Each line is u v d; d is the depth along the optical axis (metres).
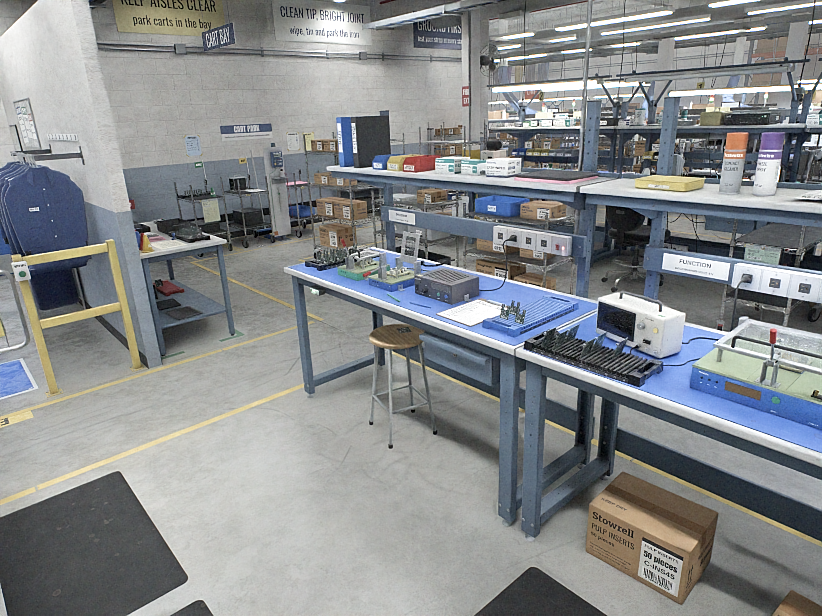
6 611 2.194
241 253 7.873
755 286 2.062
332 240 7.056
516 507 2.508
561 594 2.157
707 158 5.920
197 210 8.459
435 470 2.949
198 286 6.393
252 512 2.691
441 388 3.815
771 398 1.639
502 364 2.296
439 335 2.561
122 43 7.303
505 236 2.906
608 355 2.019
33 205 4.162
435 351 2.614
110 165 3.828
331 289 3.188
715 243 6.193
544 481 2.636
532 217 4.707
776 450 1.532
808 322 4.666
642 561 2.173
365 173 3.244
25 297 3.716
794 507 2.192
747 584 2.179
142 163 7.807
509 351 2.200
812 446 1.493
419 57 10.604
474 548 2.414
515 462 2.416
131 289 4.116
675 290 5.588
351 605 2.159
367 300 2.869
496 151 7.304
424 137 11.126
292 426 3.424
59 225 4.302
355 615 2.116
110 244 3.988
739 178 1.873
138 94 7.583
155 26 7.527
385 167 3.170
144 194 7.913
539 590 2.179
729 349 1.747
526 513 2.406
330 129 9.671
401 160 3.060
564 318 2.461
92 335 5.039
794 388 1.622
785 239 4.157
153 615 2.152
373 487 2.835
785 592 2.137
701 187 2.042
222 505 2.749
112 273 4.081
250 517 2.658
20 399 3.907
